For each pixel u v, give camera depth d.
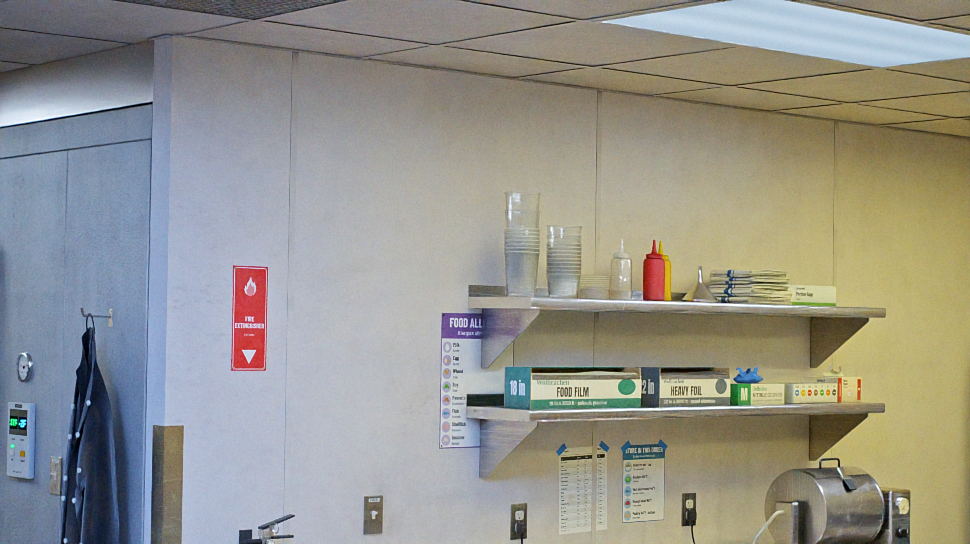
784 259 6.908
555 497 6.170
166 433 5.238
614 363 6.349
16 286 5.951
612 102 6.358
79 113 5.681
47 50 5.615
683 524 6.546
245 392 5.409
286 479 5.493
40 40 5.421
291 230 5.516
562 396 5.881
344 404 5.632
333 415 5.606
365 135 5.695
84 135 5.645
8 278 5.995
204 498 5.317
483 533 5.972
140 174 5.382
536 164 6.135
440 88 5.883
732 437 6.717
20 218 5.944
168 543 5.237
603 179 6.327
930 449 7.453
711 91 6.329
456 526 5.902
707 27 5.003
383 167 5.737
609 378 6.010
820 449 6.940
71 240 5.683
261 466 5.441
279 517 5.478
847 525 6.456
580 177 6.260
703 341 6.628
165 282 5.258
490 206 6.008
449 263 5.897
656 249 6.484
